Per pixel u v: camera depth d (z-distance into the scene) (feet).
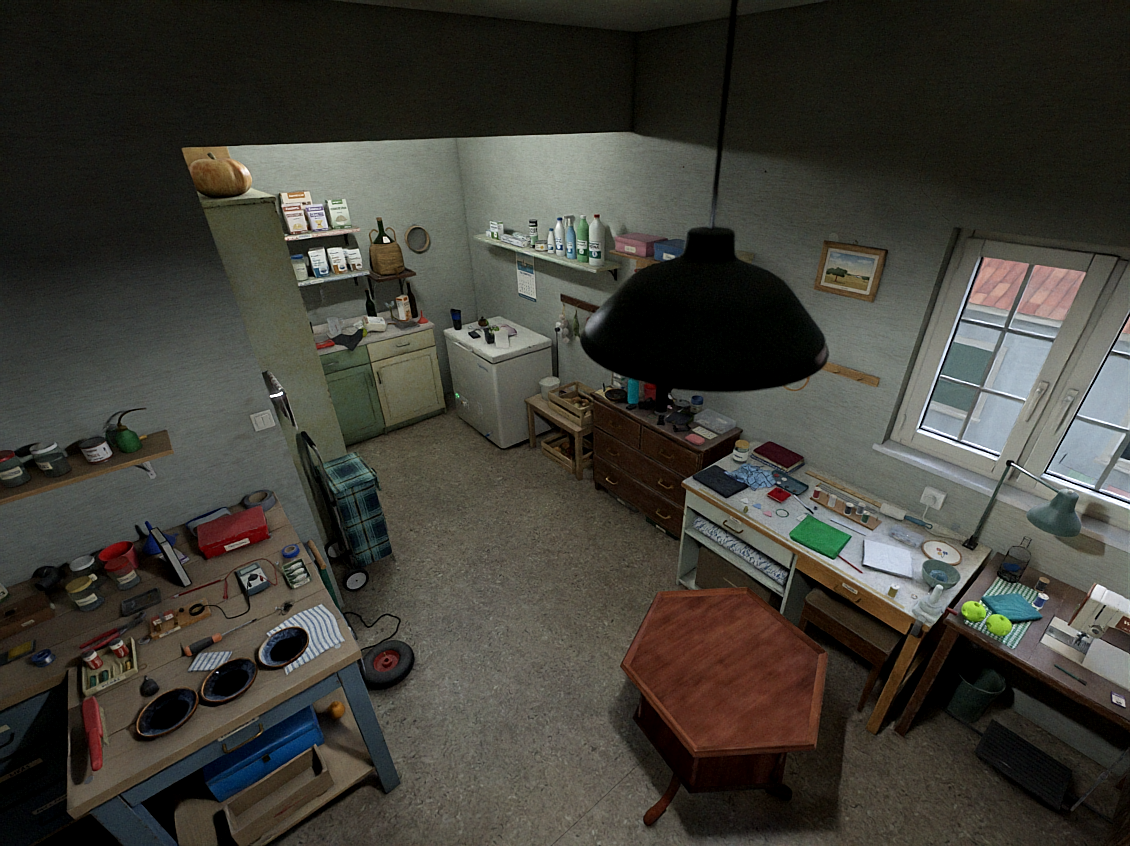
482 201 14.667
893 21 6.353
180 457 7.255
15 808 5.895
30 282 5.693
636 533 11.588
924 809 6.930
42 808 6.078
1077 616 5.912
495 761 7.516
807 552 7.486
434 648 9.134
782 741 5.324
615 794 7.130
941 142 6.392
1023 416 6.839
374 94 7.021
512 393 13.868
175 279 6.463
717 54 8.148
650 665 6.089
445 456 14.333
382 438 15.186
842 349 8.209
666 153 9.478
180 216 6.261
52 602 6.348
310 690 5.665
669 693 5.791
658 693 5.792
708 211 9.216
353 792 7.192
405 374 14.910
